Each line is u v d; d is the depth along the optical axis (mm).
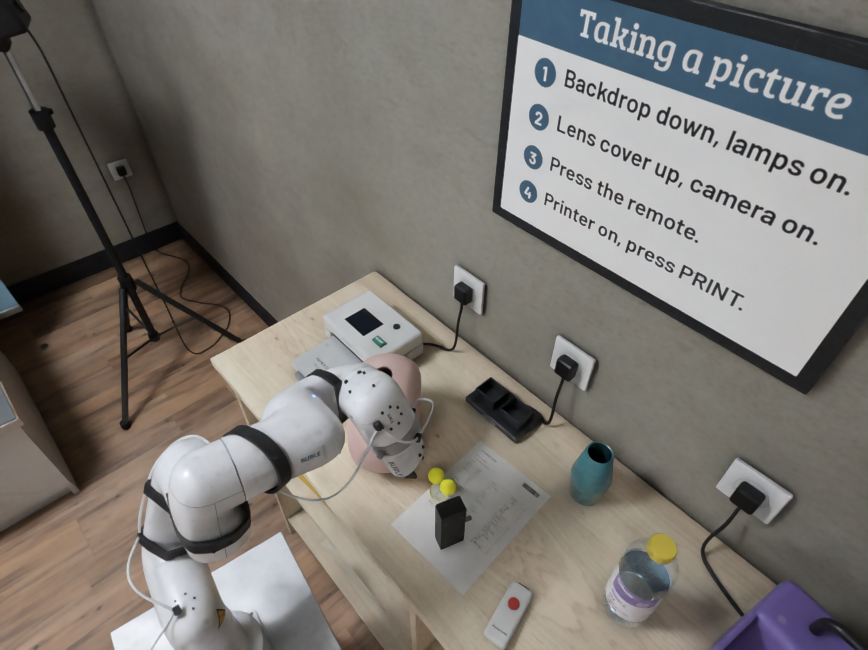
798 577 886
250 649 922
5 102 2189
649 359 898
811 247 619
